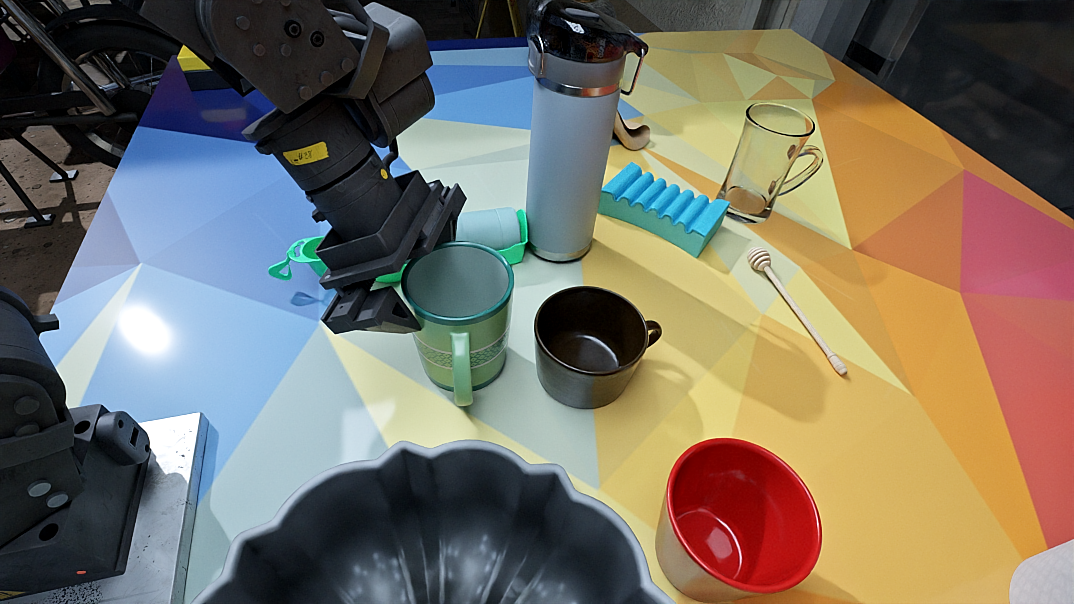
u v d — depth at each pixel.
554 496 0.329
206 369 0.461
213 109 0.769
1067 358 0.539
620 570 0.304
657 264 0.596
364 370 0.472
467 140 0.752
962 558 0.389
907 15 1.235
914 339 0.543
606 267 0.587
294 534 0.296
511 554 0.361
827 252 0.633
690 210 0.612
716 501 0.389
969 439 0.463
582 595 0.341
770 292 0.577
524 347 0.502
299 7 0.258
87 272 0.530
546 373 0.441
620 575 0.305
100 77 2.614
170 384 0.448
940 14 1.233
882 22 1.300
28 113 1.839
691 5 1.691
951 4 1.221
